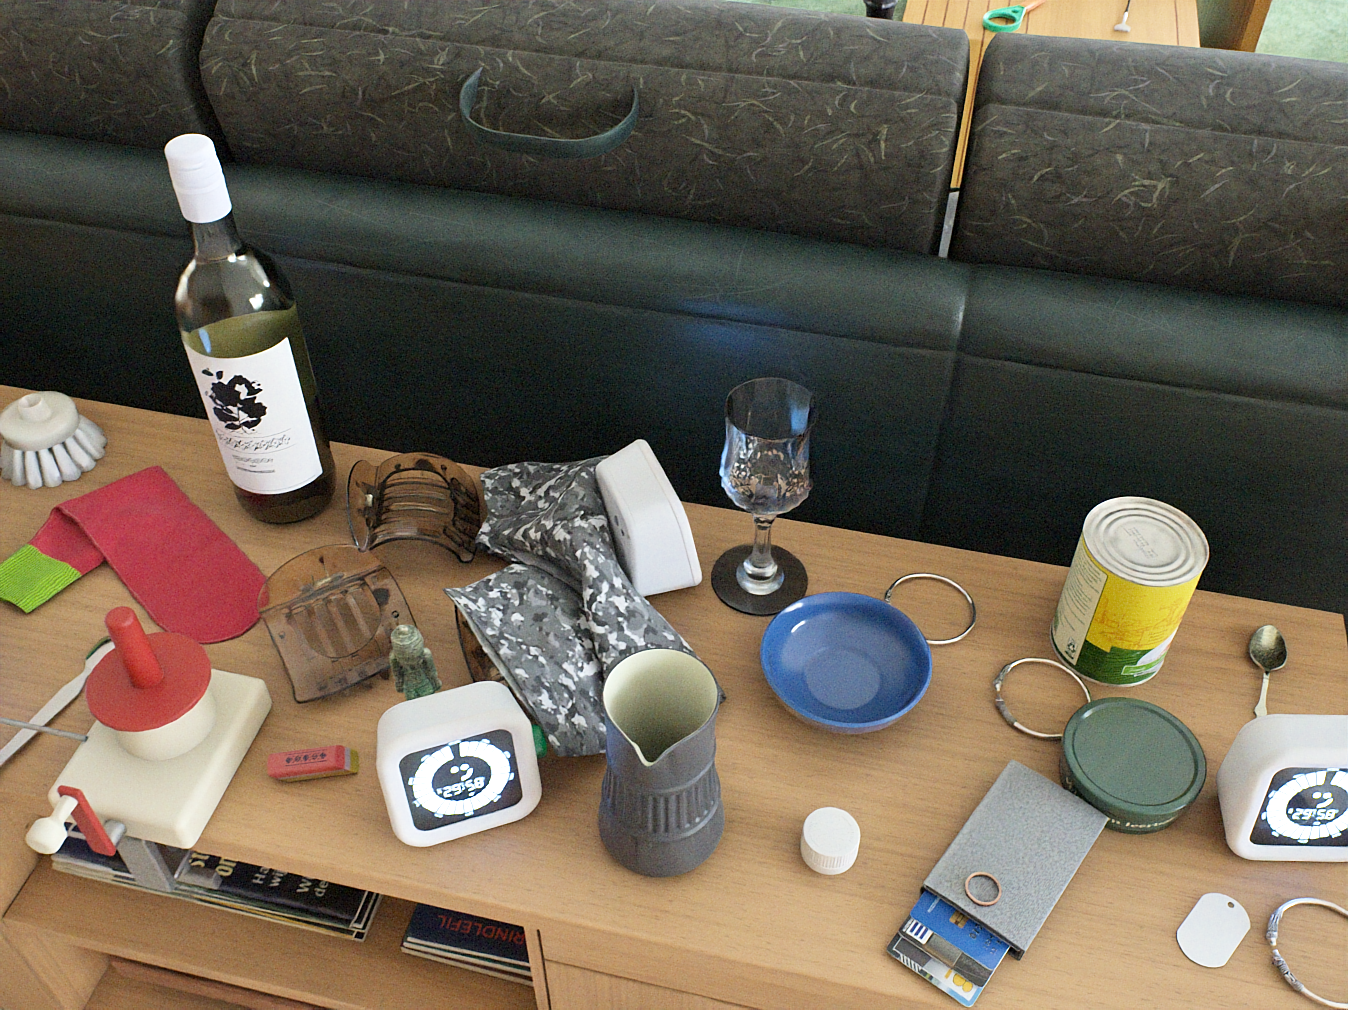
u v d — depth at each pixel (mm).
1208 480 929
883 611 865
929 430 954
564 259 907
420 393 1067
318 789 802
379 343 1022
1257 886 758
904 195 883
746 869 765
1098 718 806
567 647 839
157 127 998
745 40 888
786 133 869
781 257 888
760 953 728
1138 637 821
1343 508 920
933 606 907
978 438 948
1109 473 947
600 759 818
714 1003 878
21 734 825
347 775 810
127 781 771
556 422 1058
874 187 883
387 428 1124
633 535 855
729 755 820
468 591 861
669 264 895
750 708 846
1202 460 912
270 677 863
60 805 708
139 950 1079
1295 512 936
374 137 954
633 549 861
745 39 889
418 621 897
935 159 855
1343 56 2791
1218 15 2561
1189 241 854
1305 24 2894
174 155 765
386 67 912
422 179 980
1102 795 765
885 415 950
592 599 848
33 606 899
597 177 934
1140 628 815
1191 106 835
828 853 750
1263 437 878
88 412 1049
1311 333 831
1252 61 858
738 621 897
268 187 950
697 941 733
